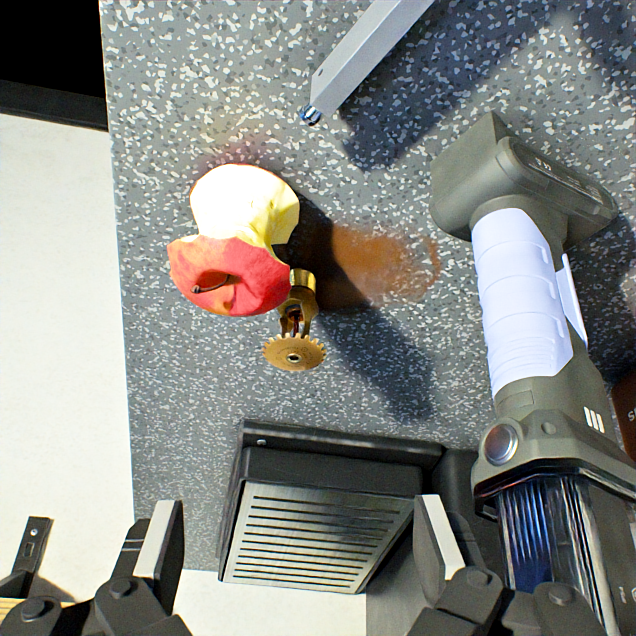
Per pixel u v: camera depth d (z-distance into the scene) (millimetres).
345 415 567
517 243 307
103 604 168
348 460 591
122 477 962
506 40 311
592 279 430
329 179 374
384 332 478
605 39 309
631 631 215
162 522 202
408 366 509
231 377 528
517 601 178
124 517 930
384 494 581
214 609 883
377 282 438
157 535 196
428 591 200
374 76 326
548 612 167
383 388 533
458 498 567
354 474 584
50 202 1233
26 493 927
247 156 364
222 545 747
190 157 366
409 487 586
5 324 1071
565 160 360
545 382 262
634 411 484
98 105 1389
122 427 1005
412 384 528
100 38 1306
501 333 284
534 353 270
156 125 351
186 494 694
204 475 660
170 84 333
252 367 517
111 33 314
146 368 522
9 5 1265
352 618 907
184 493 692
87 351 1069
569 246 372
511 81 326
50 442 973
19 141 1307
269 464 576
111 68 328
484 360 500
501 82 326
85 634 166
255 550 686
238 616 883
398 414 563
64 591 866
